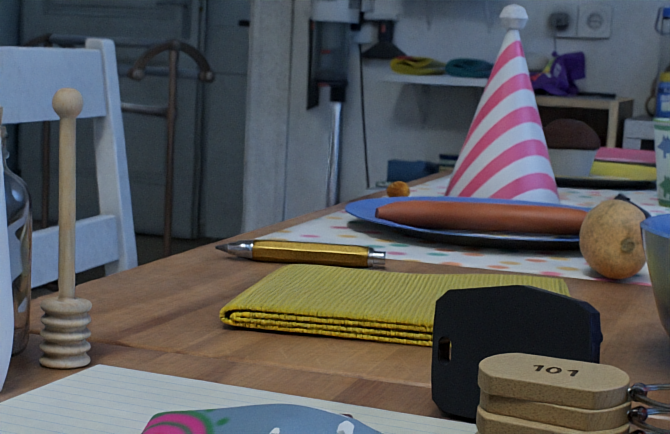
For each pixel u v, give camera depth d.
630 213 0.752
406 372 0.524
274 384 0.496
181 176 5.692
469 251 0.855
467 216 0.924
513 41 1.141
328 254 0.767
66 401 0.457
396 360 0.544
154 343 0.553
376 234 0.913
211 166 5.417
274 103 3.387
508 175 1.120
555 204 1.041
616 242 0.750
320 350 0.555
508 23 1.139
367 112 3.319
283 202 3.406
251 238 0.869
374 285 0.672
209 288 0.684
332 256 0.767
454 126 3.246
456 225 0.927
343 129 3.346
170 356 0.532
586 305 0.439
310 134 3.377
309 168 3.389
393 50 3.229
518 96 1.133
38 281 1.268
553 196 1.139
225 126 5.376
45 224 4.065
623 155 1.738
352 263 0.767
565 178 1.320
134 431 0.426
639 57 3.078
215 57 5.358
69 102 0.492
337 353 0.551
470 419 0.461
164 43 3.444
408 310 0.591
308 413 0.365
